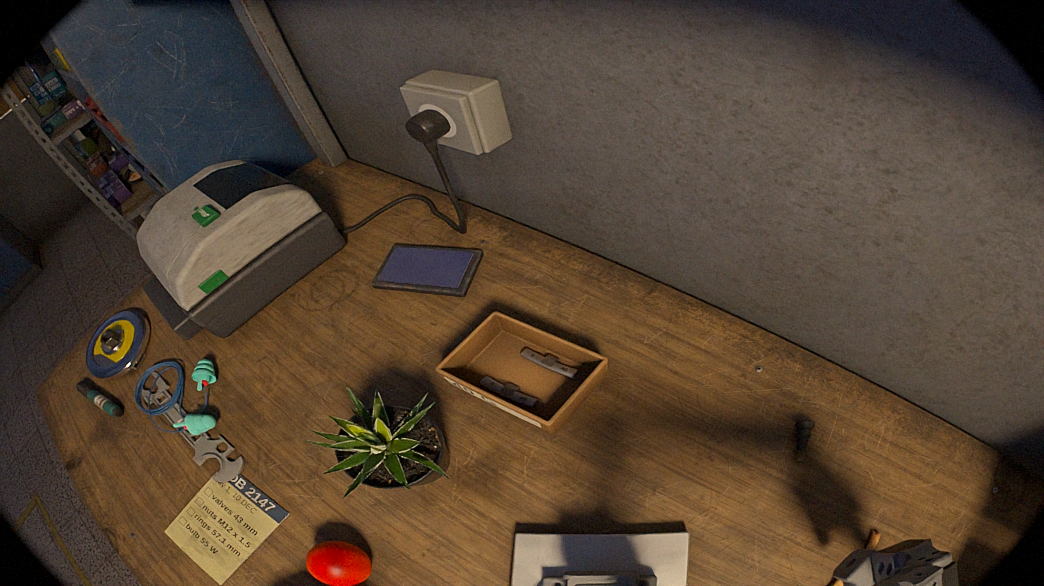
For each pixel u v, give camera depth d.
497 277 0.574
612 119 0.388
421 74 0.449
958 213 0.240
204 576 0.370
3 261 1.890
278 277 0.566
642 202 0.464
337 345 0.542
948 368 0.350
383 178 0.721
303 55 0.571
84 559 1.072
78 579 1.003
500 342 0.516
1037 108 0.136
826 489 0.373
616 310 0.528
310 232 0.563
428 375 0.506
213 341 0.568
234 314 0.543
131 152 0.688
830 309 0.414
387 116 0.602
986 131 0.178
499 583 0.363
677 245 0.489
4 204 2.006
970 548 0.283
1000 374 0.301
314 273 0.616
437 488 0.429
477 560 0.379
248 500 0.429
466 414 0.474
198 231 0.471
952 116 0.189
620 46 0.309
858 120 0.243
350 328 0.555
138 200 1.385
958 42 0.144
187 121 0.604
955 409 0.378
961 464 0.349
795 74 0.245
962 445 0.362
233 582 0.367
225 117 0.652
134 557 0.379
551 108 0.419
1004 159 0.182
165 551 0.388
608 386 0.475
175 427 0.486
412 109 0.466
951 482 0.340
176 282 0.461
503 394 0.473
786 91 0.262
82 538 1.134
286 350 0.546
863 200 0.294
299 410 0.495
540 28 0.332
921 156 0.230
